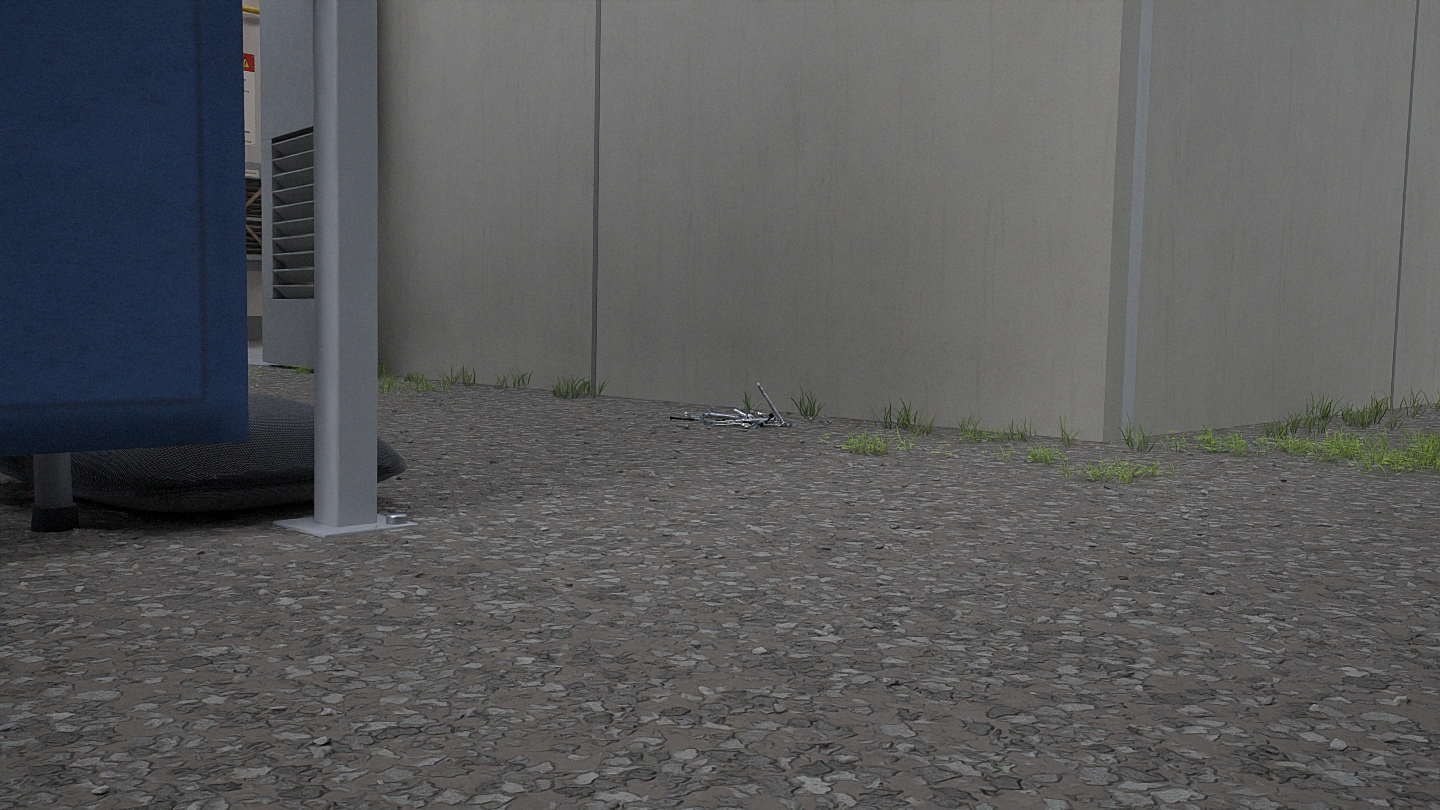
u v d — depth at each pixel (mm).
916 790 539
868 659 740
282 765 554
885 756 579
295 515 1196
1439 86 3132
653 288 2796
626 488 1418
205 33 1022
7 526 1112
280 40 3689
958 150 2248
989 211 2209
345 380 1116
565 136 2982
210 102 1028
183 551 1016
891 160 2347
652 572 970
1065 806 526
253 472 1140
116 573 931
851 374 2428
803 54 2481
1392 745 614
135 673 685
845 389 2440
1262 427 2420
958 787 544
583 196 2946
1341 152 2721
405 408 2433
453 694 658
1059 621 843
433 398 2705
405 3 3414
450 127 3295
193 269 1026
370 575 940
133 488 1093
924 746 594
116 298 988
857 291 2411
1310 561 1077
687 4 2693
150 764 553
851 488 1457
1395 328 3027
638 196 2818
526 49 3069
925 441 2015
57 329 960
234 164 1043
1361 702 682
